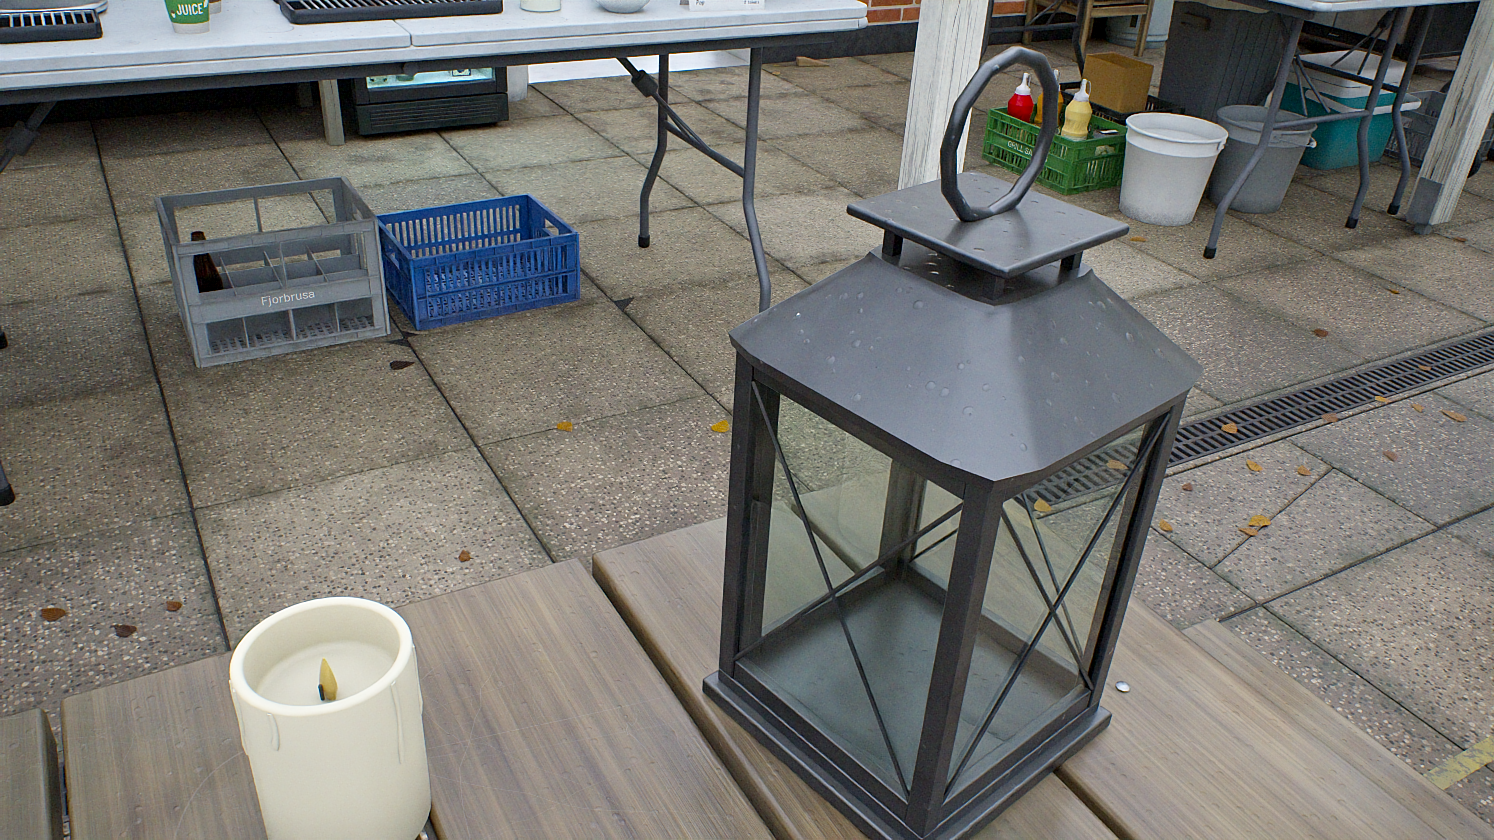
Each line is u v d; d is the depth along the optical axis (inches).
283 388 91.91
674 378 96.80
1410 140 171.76
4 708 61.29
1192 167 131.02
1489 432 96.35
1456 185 133.77
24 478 79.43
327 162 138.76
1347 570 78.46
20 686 62.72
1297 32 116.62
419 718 19.76
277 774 18.42
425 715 22.96
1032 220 18.16
